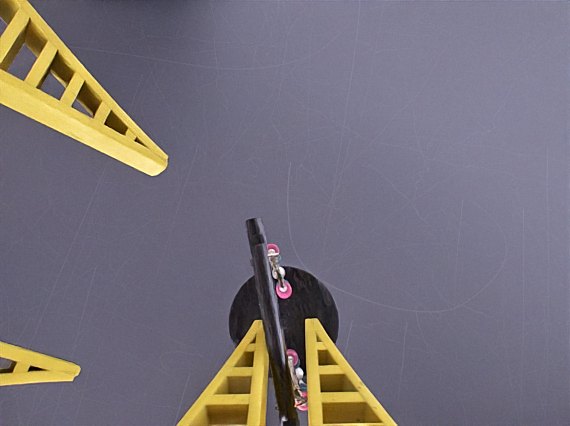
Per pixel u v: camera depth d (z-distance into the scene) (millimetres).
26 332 291
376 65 363
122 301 300
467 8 384
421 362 299
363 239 321
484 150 346
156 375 288
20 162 324
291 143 339
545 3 390
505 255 323
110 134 154
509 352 304
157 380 287
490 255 322
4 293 298
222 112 344
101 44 355
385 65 363
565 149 350
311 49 364
